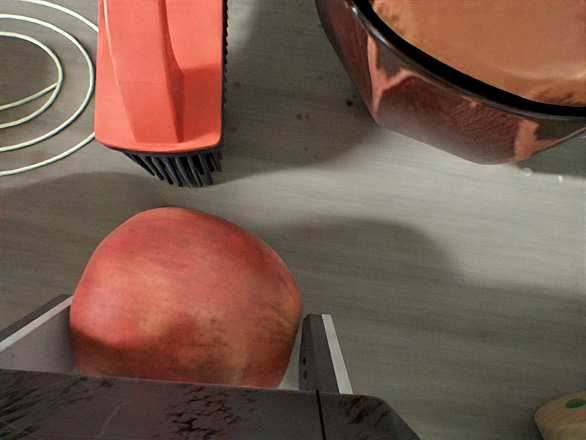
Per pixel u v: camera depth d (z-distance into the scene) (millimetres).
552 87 111
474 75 119
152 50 125
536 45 106
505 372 175
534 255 192
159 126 142
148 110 137
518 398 172
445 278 186
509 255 191
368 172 199
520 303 185
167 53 127
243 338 111
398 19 117
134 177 190
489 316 182
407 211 195
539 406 172
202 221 123
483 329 180
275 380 123
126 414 63
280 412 66
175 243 114
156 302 106
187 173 193
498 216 197
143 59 127
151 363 105
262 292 118
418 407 168
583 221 200
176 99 141
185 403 66
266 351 117
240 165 196
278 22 223
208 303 108
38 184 186
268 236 186
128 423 61
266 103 207
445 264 188
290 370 169
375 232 190
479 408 170
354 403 70
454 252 190
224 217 187
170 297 106
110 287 108
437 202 197
